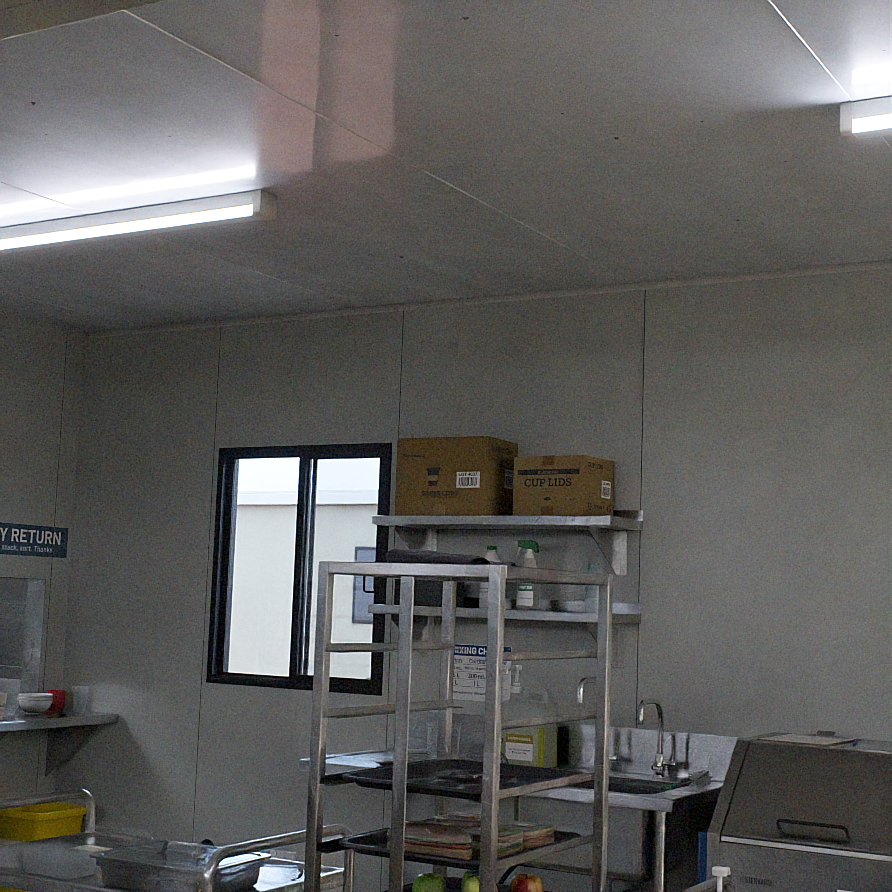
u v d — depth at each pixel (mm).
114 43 3202
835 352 4928
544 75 3297
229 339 6328
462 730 5473
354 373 5959
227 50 3218
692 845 4986
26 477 6450
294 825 5851
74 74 3403
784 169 3929
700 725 5021
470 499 5298
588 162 3929
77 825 6126
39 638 6498
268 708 5987
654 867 4539
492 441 5322
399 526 5471
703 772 4799
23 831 5981
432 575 2731
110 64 3330
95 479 6646
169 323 6501
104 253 5195
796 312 5015
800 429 4960
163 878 3050
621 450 5297
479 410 5629
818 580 4867
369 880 5639
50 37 3182
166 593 6345
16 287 5841
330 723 5819
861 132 3392
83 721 6211
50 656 6547
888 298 4856
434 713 5544
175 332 6497
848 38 3028
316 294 5766
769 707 4903
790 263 4978
